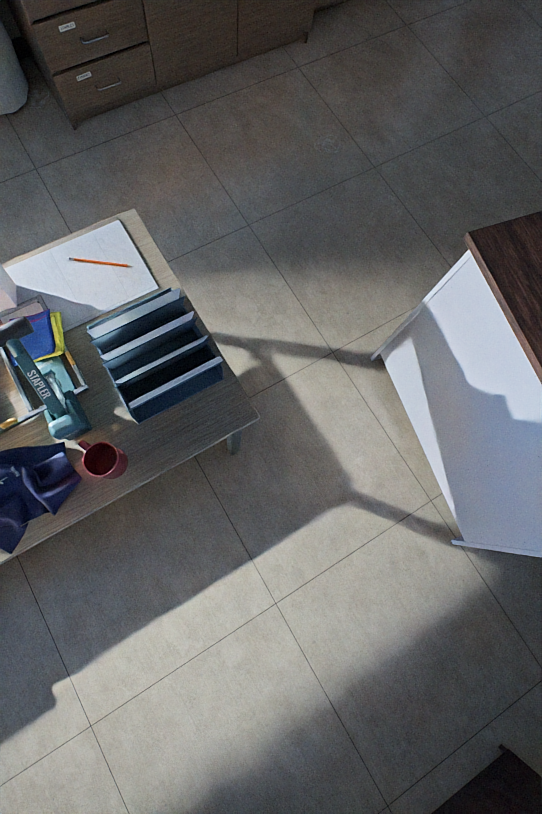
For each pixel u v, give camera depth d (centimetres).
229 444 164.0
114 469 98.4
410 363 169.3
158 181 220.9
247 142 231.4
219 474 183.4
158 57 213.5
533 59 262.7
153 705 159.3
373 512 183.5
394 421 195.0
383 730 162.1
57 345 112.3
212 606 169.6
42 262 120.9
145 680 161.3
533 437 118.2
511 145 243.2
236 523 178.5
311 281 211.3
